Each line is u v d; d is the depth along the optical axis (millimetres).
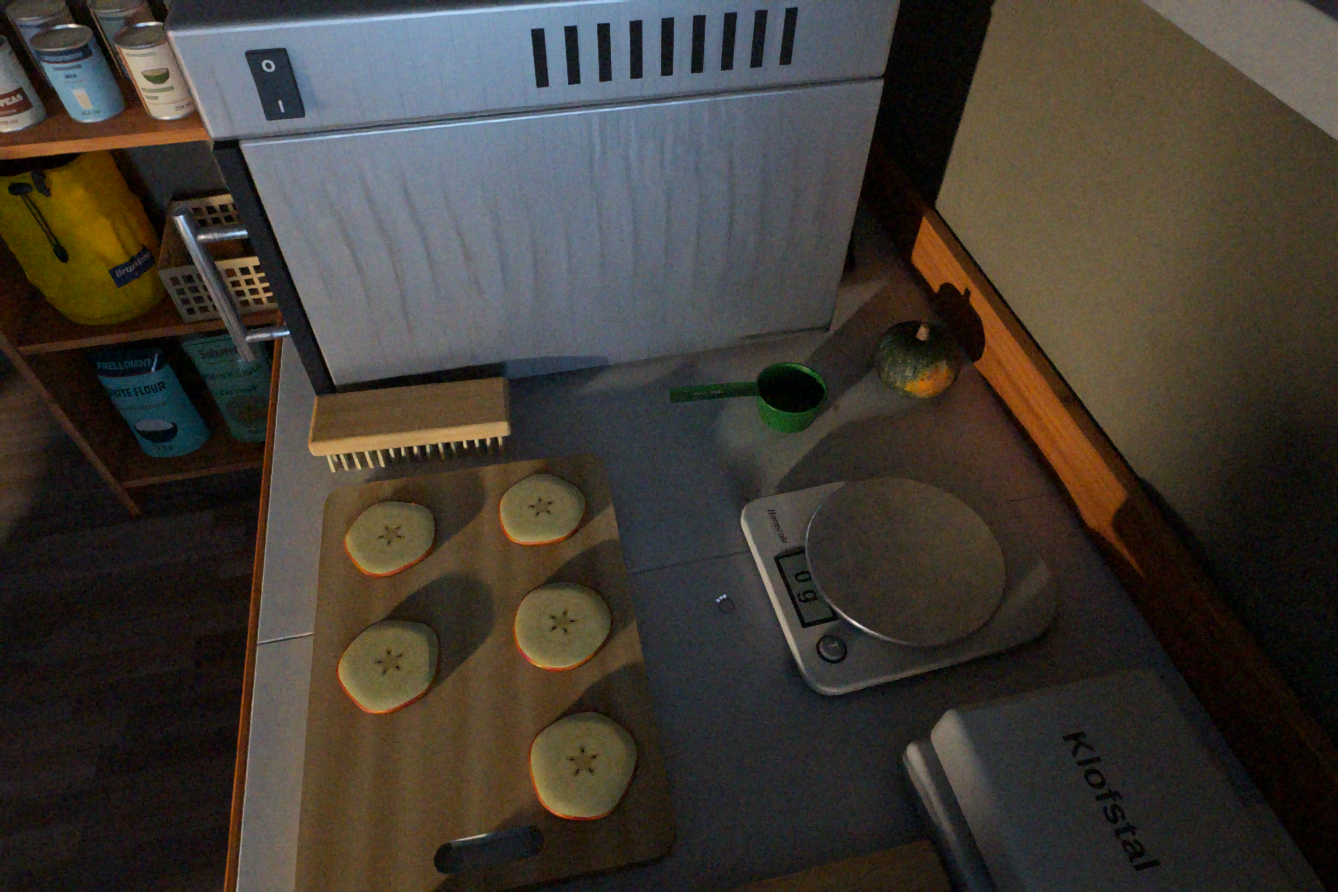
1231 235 491
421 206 575
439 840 476
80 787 1384
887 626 560
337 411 653
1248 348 492
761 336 744
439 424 646
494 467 651
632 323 698
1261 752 509
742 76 558
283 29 474
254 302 1467
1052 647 576
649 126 569
